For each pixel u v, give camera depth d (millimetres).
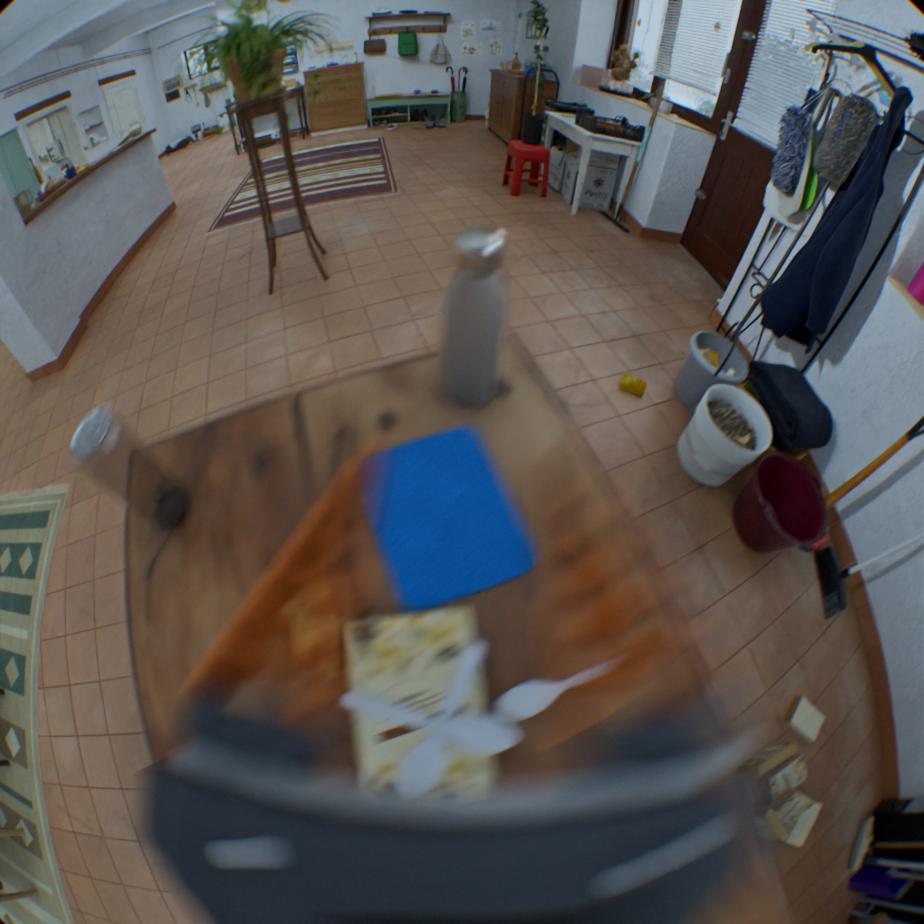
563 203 2629
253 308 1838
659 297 1996
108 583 1067
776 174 998
